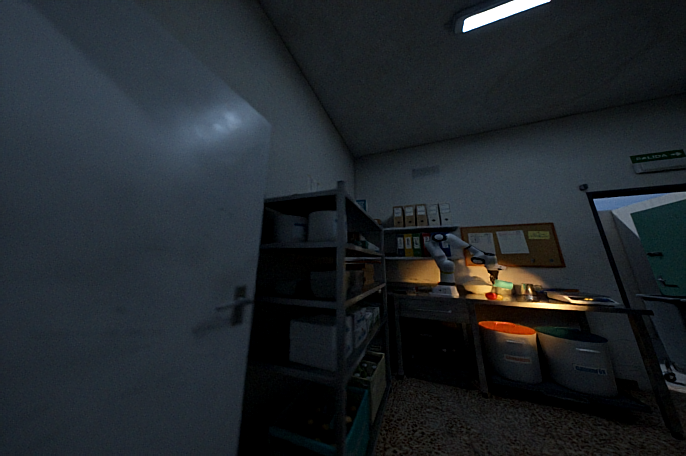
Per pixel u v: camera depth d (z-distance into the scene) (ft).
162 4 2.388
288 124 4.708
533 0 3.856
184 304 1.787
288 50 5.022
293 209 3.803
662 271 7.528
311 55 5.136
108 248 1.396
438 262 6.247
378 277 8.179
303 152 5.254
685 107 6.018
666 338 5.612
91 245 1.327
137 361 1.472
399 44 4.857
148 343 1.538
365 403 3.180
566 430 3.810
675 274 7.139
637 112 6.401
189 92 2.020
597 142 6.595
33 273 1.122
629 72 5.485
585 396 4.248
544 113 6.980
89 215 1.332
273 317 3.644
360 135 8.278
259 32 4.028
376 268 8.296
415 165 8.732
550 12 4.214
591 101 6.454
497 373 5.086
